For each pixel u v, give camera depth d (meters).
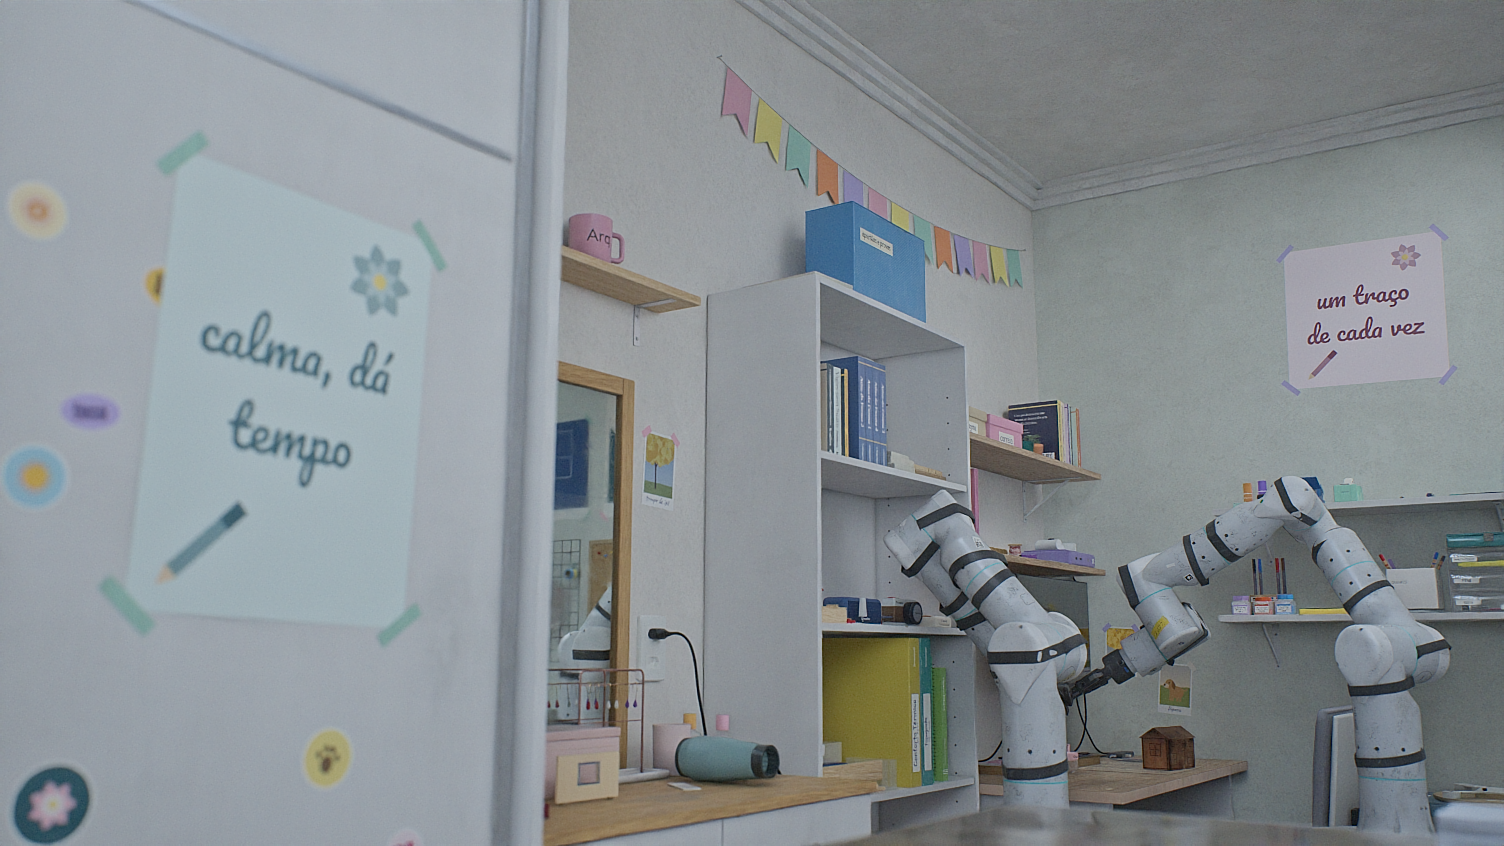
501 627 1.431
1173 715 3.833
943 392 3.153
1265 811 3.646
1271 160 3.893
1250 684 3.720
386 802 1.284
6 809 0.992
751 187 2.935
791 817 2.037
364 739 1.270
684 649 2.565
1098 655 3.990
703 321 2.729
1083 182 4.213
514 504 1.460
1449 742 3.410
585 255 2.271
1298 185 3.852
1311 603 3.658
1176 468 3.937
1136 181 4.131
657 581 2.517
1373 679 2.567
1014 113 3.737
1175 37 3.272
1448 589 3.465
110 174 1.112
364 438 1.304
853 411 2.764
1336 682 3.590
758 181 2.961
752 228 2.921
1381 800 2.538
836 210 2.919
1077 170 4.175
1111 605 3.990
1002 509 3.907
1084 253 4.216
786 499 2.549
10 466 1.019
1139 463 4.006
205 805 1.126
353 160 1.330
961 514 2.777
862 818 2.213
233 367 1.190
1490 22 3.188
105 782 1.056
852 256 2.875
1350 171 3.772
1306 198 3.833
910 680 2.751
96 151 1.103
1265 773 3.661
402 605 1.324
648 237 2.602
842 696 2.835
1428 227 3.627
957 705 3.008
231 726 1.154
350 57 1.340
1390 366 3.629
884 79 3.454
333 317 1.288
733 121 2.900
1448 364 3.546
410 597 1.334
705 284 2.749
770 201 2.995
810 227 2.954
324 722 1.234
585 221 2.333
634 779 2.202
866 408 2.786
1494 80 3.509
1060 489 4.143
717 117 2.849
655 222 2.626
